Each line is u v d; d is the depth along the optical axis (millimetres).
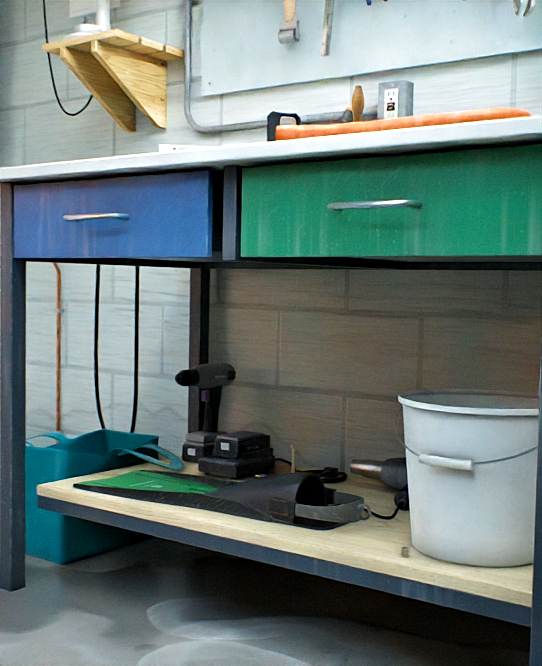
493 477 1458
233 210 1608
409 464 1566
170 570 2158
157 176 1691
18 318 1964
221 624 1820
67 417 2858
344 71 2200
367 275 2202
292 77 2289
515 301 1986
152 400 2641
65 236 1846
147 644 1711
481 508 1468
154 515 1818
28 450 2252
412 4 2087
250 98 2390
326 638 1758
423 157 1370
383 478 2031
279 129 1488
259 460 2180
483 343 2034
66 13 2794
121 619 1836
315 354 2299
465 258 1767
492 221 1310
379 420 2197
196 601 1949
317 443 2307
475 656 1685
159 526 1811
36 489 2235
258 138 2379
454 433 1467
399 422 2165
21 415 1984
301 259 1773
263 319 2393
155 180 1695
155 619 1840
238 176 1605
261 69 2345
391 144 1362
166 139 2570
